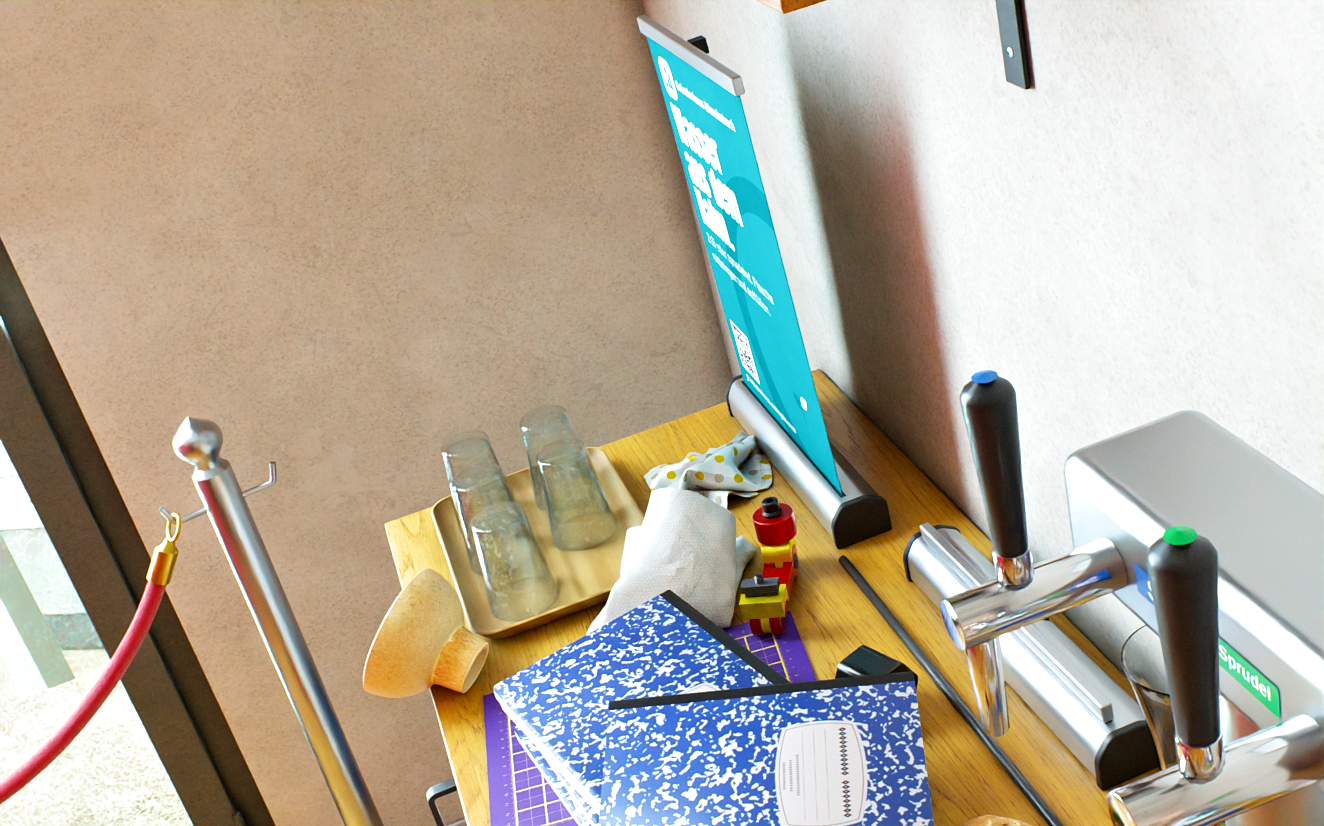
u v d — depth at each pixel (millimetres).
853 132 1492
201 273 2123
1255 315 921
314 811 2522
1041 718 1267
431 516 1806
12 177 2007
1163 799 599
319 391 2238
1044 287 1194
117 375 2148
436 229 2190
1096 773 1187
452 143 2147
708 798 1183
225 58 2020
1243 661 653
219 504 1980
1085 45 1006
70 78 1978
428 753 2538
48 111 1987
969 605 729
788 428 1674
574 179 2216
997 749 1245
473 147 2157
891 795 1154
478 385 2302
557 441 2375
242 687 2395
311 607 2373
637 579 1461
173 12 1981
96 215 2055
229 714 2408
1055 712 1235
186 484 2239
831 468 1552
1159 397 1074
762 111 1762
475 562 1686
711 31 1853
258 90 2048
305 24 2031
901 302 1526
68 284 2080
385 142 2121
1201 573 550
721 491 1673
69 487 2204
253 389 2209
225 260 2125
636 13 2145
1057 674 1241
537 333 2295
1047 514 1347
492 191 2190
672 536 1482
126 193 2054
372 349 2235
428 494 2351
